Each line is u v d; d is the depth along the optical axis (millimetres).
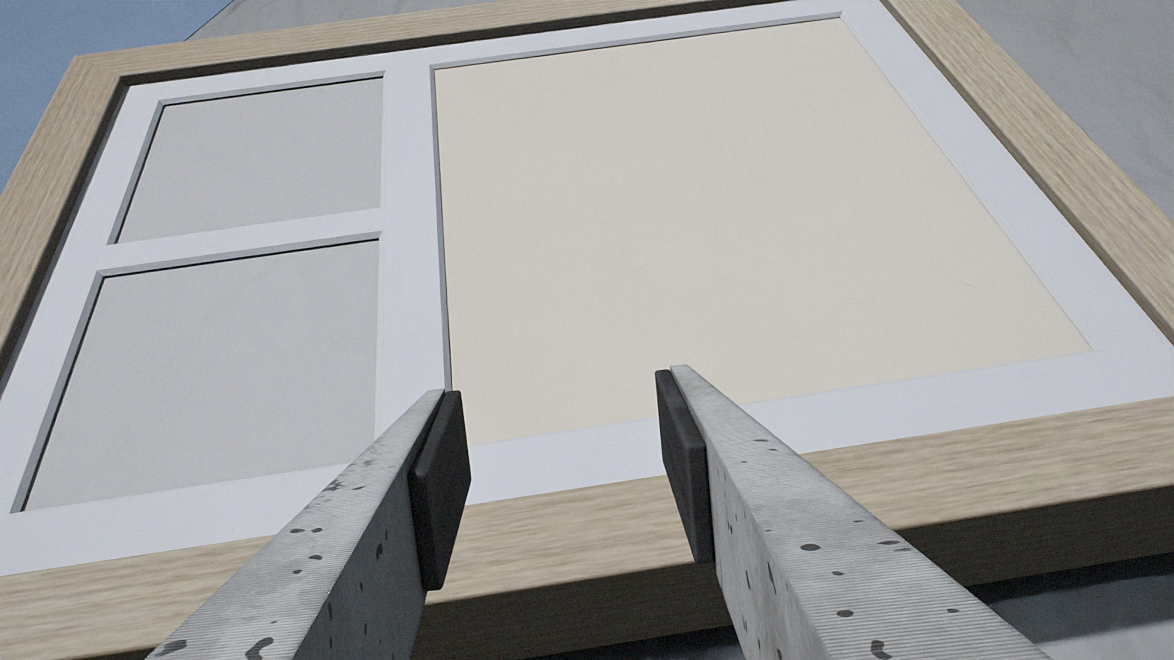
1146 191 281
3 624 166
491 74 307
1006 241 230
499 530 174
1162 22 353
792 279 226
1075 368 197
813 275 226
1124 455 176
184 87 312
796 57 302
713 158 264
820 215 243
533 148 274
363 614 72
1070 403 191
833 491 73
